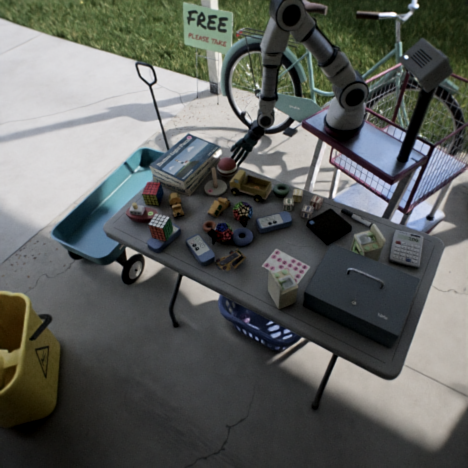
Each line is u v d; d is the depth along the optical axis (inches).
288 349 78.68
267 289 53.65
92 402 73.98
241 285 54.23
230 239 59.54
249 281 54.59
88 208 90.09
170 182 65.49
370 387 73.47
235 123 127.80
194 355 78.75
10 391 59.29
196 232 60.72
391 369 46.17
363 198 95.75
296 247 58.01
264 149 118.85
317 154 77.49
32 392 65.35
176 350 79.59
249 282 54.49
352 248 56.42
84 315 85.64
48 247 98.16
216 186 65.77
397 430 68.74
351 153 63.52
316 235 58.79
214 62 130.10
